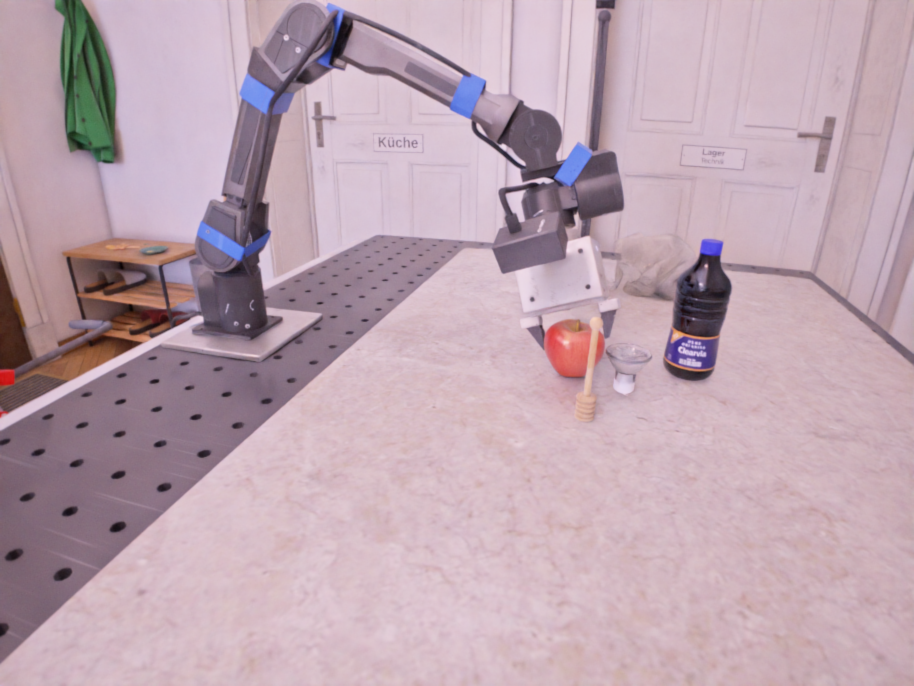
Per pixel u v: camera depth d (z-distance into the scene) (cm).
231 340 68.0
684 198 207.9
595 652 29.1
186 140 222.3
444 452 47.1
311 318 75.9
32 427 49.2
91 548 35.3
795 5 169.9
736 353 68.4
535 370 62.8
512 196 191.5
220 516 38.7
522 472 44.6
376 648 29.1
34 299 219.7
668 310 83.6
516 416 53.0
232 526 37.8
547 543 37.0
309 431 49.8
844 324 79.6
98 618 29.8
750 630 30.1
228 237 62.9
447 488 42.5
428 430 50.4
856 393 58.3
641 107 199.1
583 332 58.5
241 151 60.3
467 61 211.4
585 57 164.9
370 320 77.9
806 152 187.0
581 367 58.6
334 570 34.4
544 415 53.3
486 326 75.7
